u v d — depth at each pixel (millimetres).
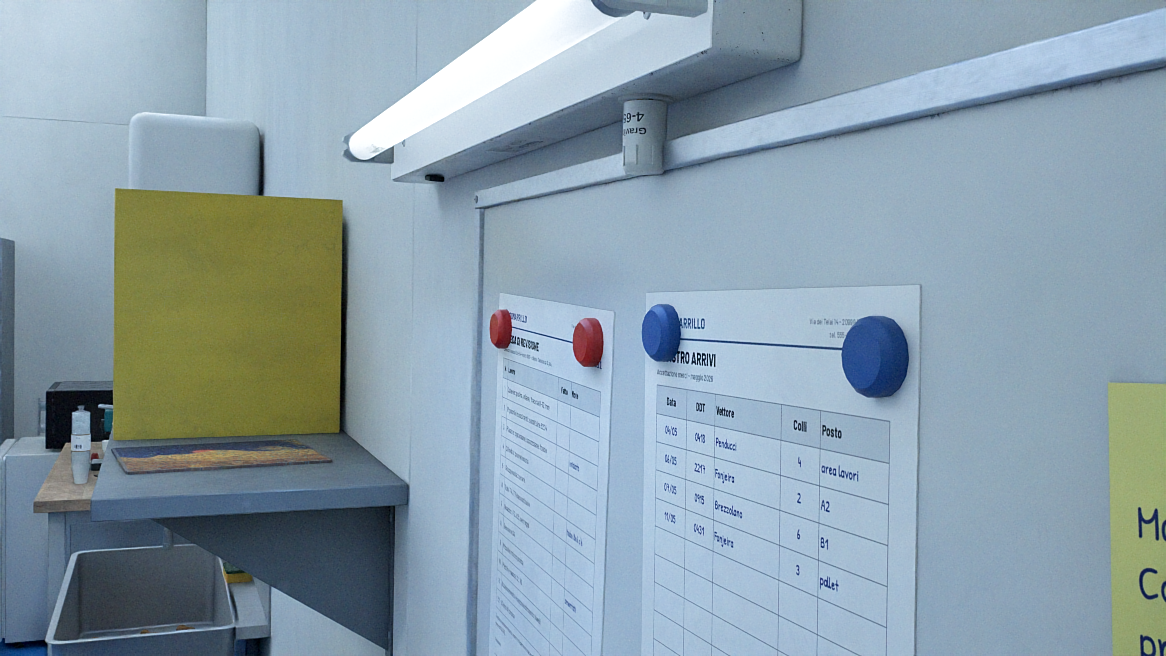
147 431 1371
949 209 337
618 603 576
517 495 736
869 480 373
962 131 332
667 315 509
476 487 826
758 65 443
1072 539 291
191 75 5960
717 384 475
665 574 522
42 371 5750
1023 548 307
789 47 431
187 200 1379
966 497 329
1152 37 264
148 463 1175
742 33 423
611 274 588
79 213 5784
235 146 2606
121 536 4248
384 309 1232
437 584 991
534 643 701
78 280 5796
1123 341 276
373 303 1296
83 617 3010
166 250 1371
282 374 1436
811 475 406
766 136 431
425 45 1051
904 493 355
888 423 363
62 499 3470
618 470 577
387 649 1185
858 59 400
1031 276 305
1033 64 300
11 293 5558
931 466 344
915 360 351
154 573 3081
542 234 694
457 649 924
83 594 3010
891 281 364
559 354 661
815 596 403
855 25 402
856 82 401
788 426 421
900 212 359
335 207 1455
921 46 367
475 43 885
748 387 450
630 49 491
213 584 3128
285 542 1140
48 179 5722
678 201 513
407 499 1107
